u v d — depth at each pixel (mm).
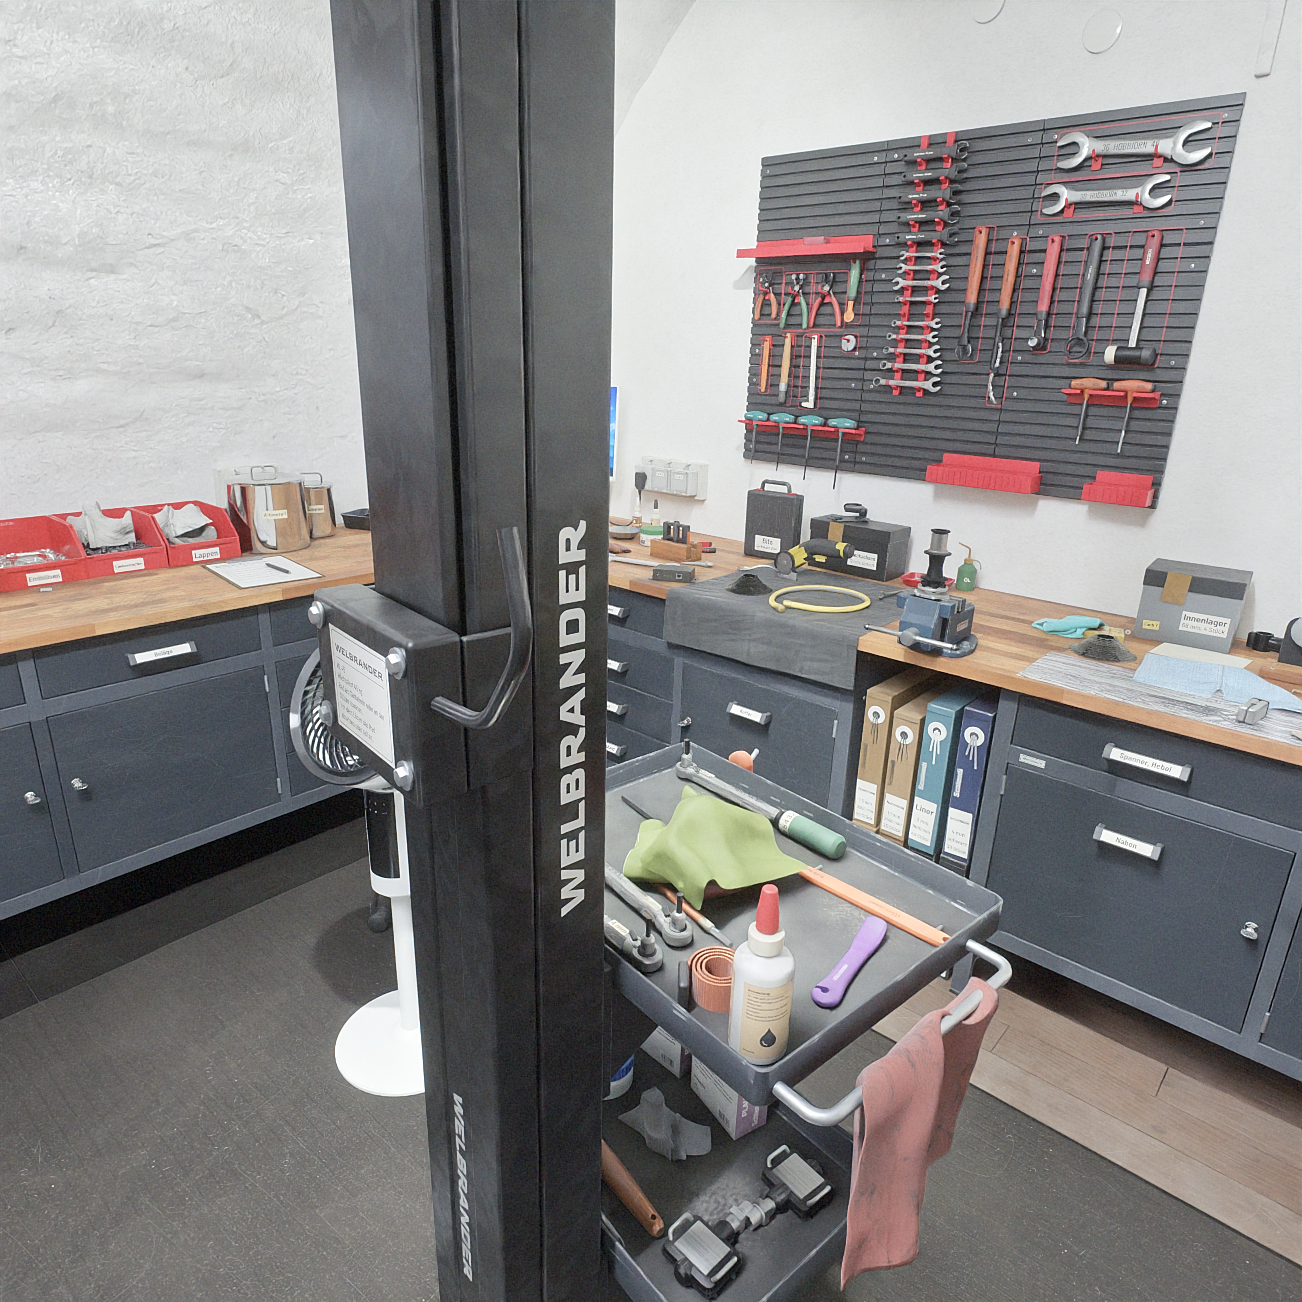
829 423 2681
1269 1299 1455
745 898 817
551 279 486
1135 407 2176
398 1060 1851
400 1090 1790
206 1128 1707
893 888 839
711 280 2925
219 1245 1488
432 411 477
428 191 442
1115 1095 1856
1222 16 1915
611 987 699
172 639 2154
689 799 831
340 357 2902
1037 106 2188
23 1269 1441
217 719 2287
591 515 548
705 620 2335
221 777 2333
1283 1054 1682
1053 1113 1807
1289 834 1591
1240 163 1952
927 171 2340
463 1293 778
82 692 2030
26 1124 1704
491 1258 701
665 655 2523
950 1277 1474
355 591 574
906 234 2414
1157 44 2001
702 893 765
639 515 3141
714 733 2463
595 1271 773
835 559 2656
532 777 578
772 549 2781
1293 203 1908
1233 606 1980
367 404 538
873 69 2428
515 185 458
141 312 2405
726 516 3109
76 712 2031
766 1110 956
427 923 666
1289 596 2075
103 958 2168
